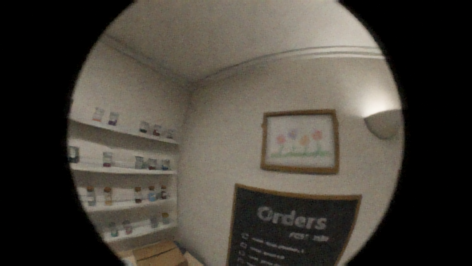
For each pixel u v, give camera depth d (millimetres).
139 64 525
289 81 517
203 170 714
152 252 350
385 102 201
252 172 533
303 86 470
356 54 278
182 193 802
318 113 398
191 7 267
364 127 275
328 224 267
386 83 187
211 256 519
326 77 403
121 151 477
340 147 334
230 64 702
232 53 594
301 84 478
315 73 439
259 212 448
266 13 298
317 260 216
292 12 258
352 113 316
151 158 626
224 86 779
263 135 521
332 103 378
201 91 935
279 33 397
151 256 323
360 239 150
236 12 311
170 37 426
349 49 292
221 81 814
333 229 245
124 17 181
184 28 384
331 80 387
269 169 491
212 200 624
